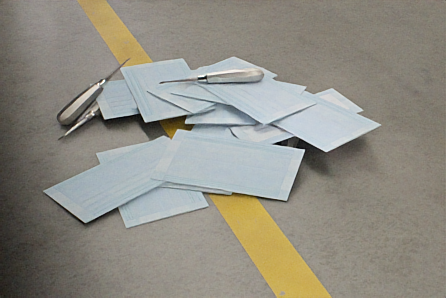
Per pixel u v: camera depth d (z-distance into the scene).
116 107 0.892
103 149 0.840
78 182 0.775
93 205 0.739
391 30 1.221
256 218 0.748
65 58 1.039
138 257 0.684
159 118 0.859
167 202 0.758
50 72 0.998
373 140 0.902
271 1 1.298
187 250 0.698
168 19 1.191
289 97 0.907
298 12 1.261
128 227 0.720
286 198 0.775
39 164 0.805
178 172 0.786
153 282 0.657
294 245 0.715
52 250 0.685
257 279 0.670
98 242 0.699
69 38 1.099
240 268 0.681
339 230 0.741
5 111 0.899
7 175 0.783
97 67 1.021
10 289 0.637
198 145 0.816
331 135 0.822
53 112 0.905
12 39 1.081
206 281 0.663
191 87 0.915
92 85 0.892
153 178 0.777
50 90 0.954
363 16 1.267
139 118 0.907
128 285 0.651
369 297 0.660
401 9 1.311
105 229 0.716
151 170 0.795
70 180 0.779
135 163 0.807
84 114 0.906
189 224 0.732
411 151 0.886
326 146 0.801
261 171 0.797
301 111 0.888
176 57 1.068
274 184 0.787
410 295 0.666
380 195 0.800
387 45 1.164
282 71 1.053
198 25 1.179
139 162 0.809
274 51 1.112
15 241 0.692
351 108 0.888
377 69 1.083
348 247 0.719
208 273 0.672
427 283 0.682
